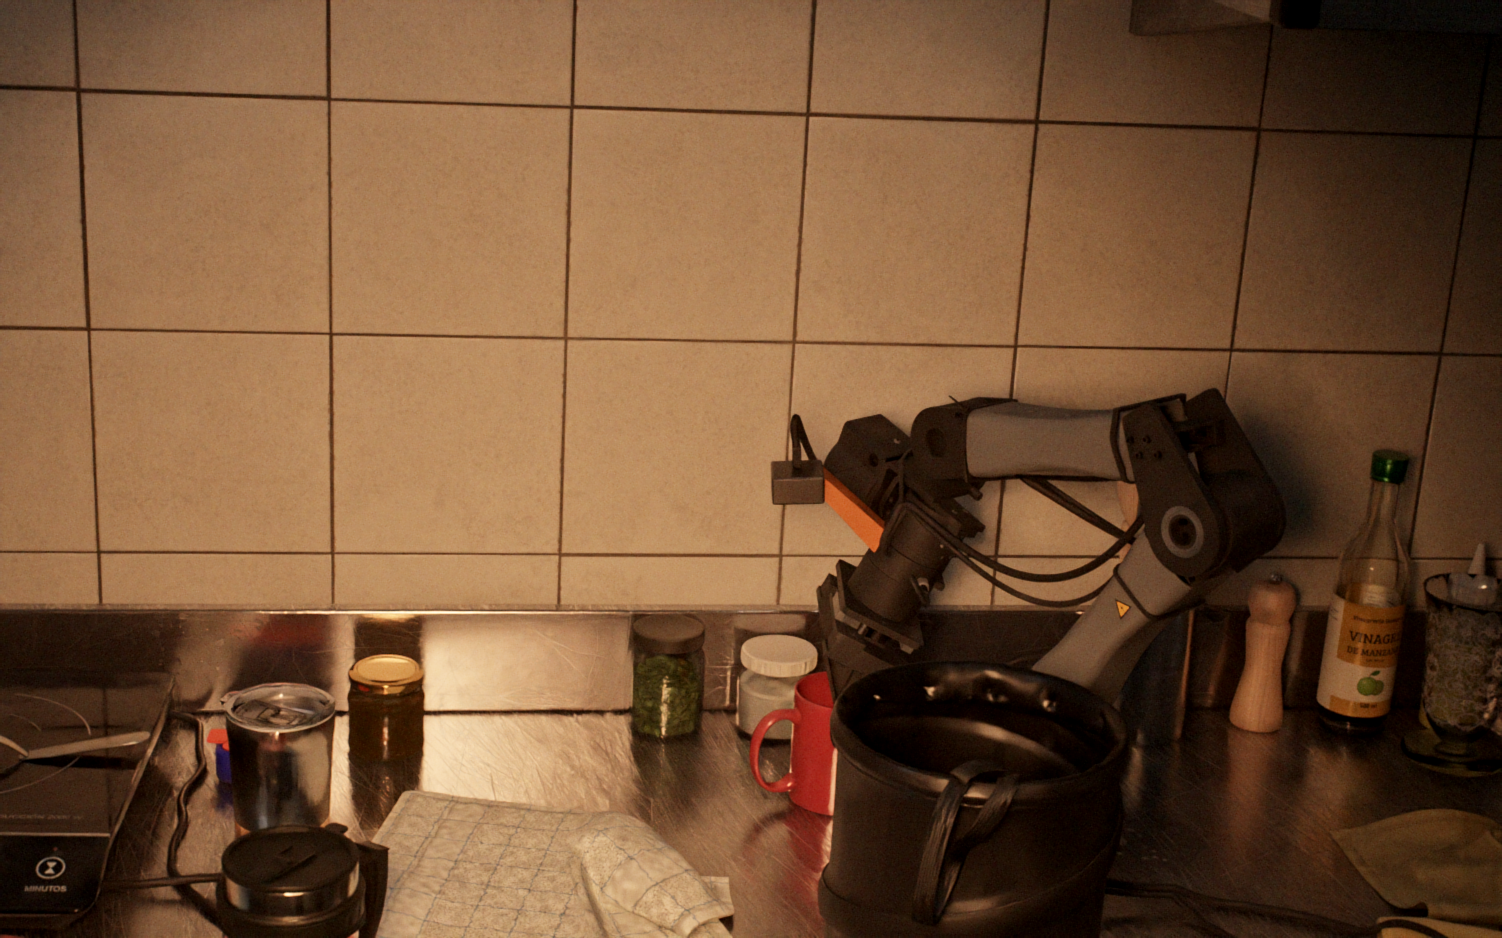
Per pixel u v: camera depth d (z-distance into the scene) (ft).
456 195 6.177
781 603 6.706
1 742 5.690
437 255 6.225
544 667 6.600
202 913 5.441
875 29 6.180
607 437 6.464
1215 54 6.330
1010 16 6.217
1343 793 6.423
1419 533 6.912
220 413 6.290
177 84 5.982
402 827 5.891
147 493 6.338
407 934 5.363
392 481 6.422
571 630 6.573
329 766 5.751
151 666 6.438
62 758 5.739
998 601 6.797
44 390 6.204
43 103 5.953
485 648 6.556
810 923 5.556
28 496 6.295
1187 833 6.132
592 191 6.223
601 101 6.144
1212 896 5.801
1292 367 6.673
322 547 6.458
